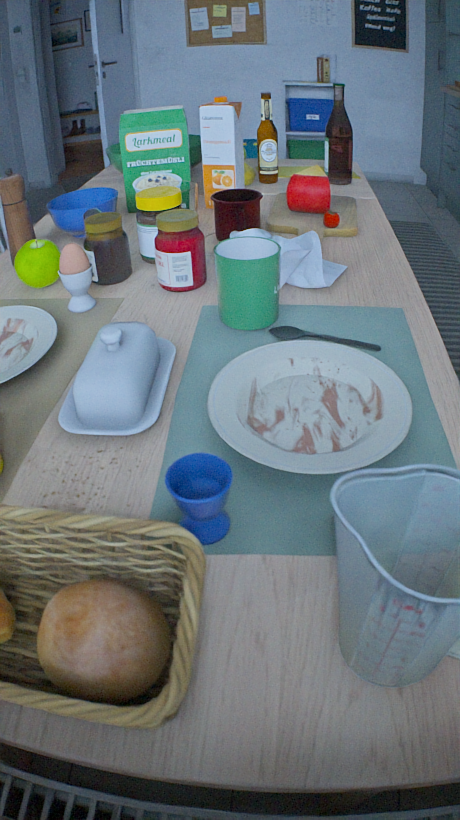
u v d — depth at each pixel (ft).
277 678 1.008
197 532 1.303
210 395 1.677
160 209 2.500
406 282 2.452
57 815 1.007
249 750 0.873
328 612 1.135
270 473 1.496
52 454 1.596
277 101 11.833
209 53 11.179
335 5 9.983
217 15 10.461
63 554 1.148
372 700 0.943
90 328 2.198
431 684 0.952
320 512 1.375
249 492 1.444
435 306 7.207
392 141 12.078
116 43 9.920
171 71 11.556
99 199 3.273
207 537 1.302
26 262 2.417
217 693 0.985
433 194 11.936
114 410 1.623
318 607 1.149
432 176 11.204
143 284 2.516
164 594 1.196
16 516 1.099
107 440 1.642
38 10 10.772
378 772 0.803
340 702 0.948
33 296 2.499
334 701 0.951
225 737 0.899
